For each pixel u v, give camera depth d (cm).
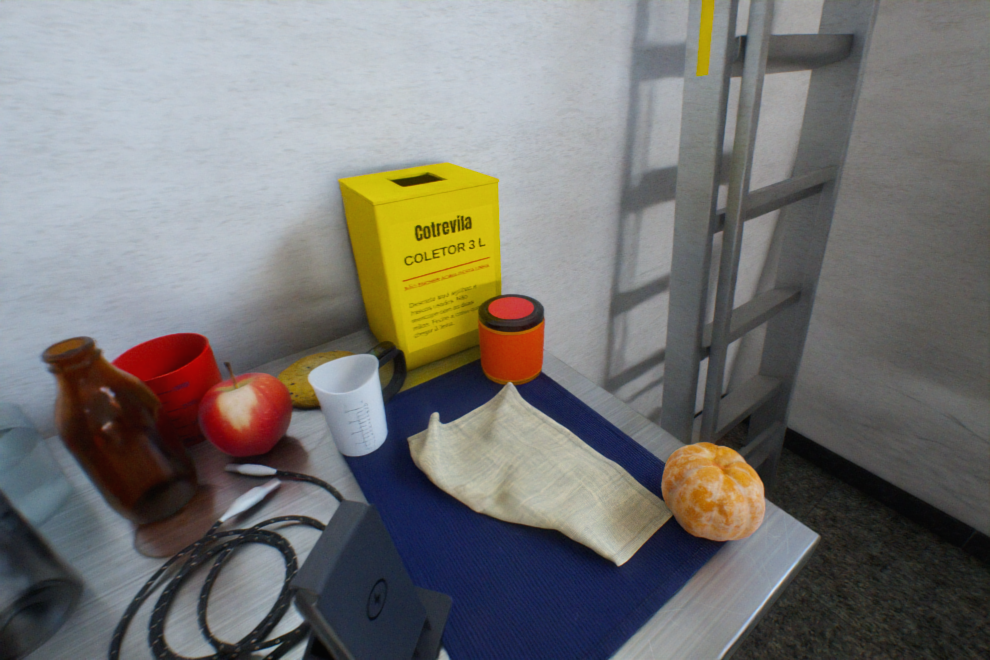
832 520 126.2
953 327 105.5
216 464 40.3
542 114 66.5
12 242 39.2
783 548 31.7
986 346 101.9
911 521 125.1
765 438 103.7
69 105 37.9
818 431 139.8
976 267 99.1
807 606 107.0
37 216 39.5
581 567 30.7
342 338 58.1
